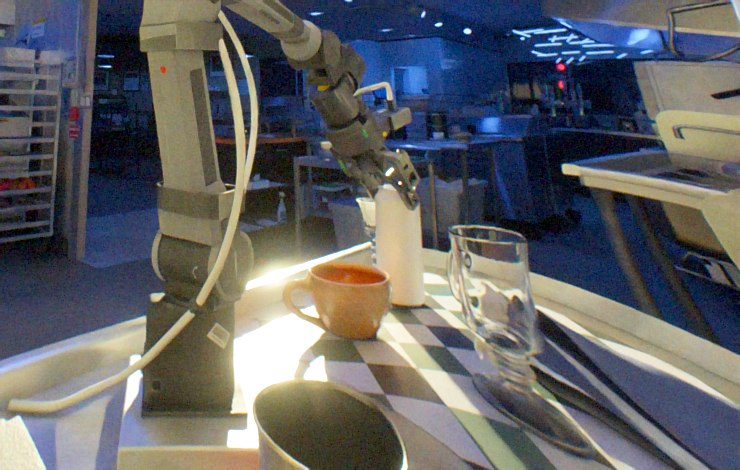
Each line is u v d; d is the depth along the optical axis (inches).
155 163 421.26
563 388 22.69
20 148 176.79
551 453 19.29
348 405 12.32
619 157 104.98
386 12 232.61
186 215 18.76
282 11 25.02
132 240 177.15
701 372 27.99
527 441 19.39
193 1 19.27
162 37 19.22
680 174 119.06
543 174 197.08
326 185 188.77
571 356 23.98
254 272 138.09
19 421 17.16
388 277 25.08
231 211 17.82
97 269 144.16
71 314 111.41
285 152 189.74
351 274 27.58
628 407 22.45
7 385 18.94
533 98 475.06
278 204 195.52
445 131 171.54
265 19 24.73
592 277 150.40
